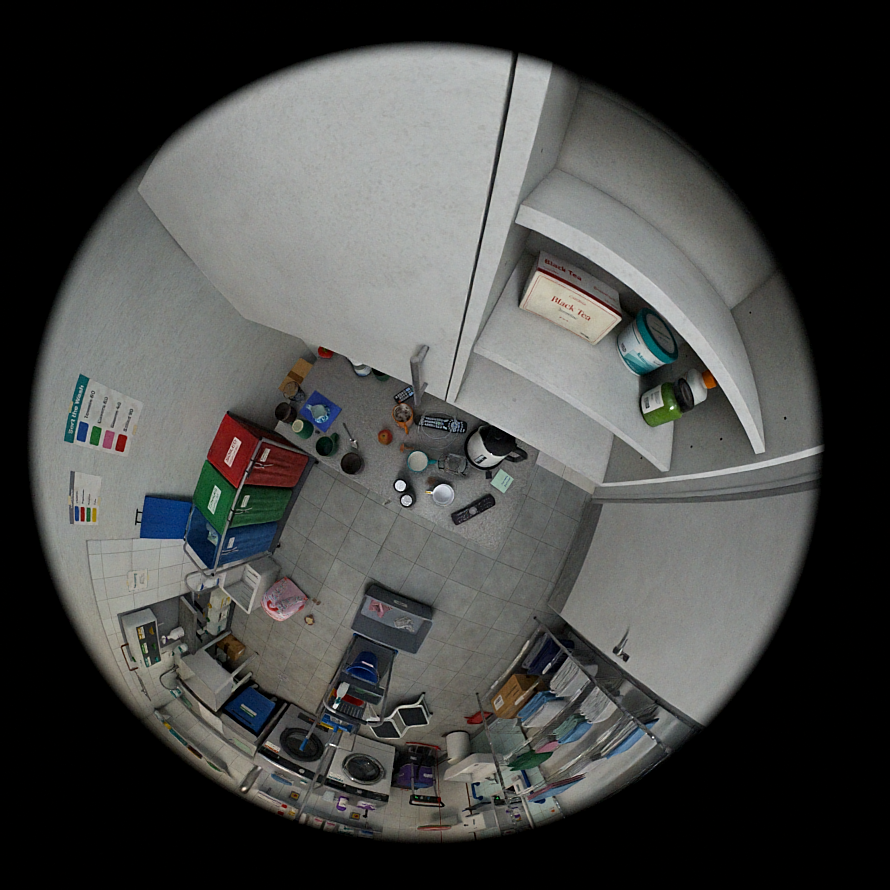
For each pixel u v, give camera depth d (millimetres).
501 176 77
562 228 100
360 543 1744
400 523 1780
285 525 1759
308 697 1344
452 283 194
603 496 1635
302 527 1760
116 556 370
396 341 352
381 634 1441
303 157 77
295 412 971
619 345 284
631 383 283
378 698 920
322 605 1623
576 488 1826
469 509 905
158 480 725
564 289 232
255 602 1354
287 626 1554
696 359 222
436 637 1577
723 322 96
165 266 348
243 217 150
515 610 1620
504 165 68
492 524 912
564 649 1042
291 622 1567
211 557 984
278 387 1534
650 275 90
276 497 1434
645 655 491
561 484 1835
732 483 457
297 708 1238
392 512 1796
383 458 965
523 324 297
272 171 87
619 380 283
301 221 160
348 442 977
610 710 419
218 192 95
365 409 1006
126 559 446
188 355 716
